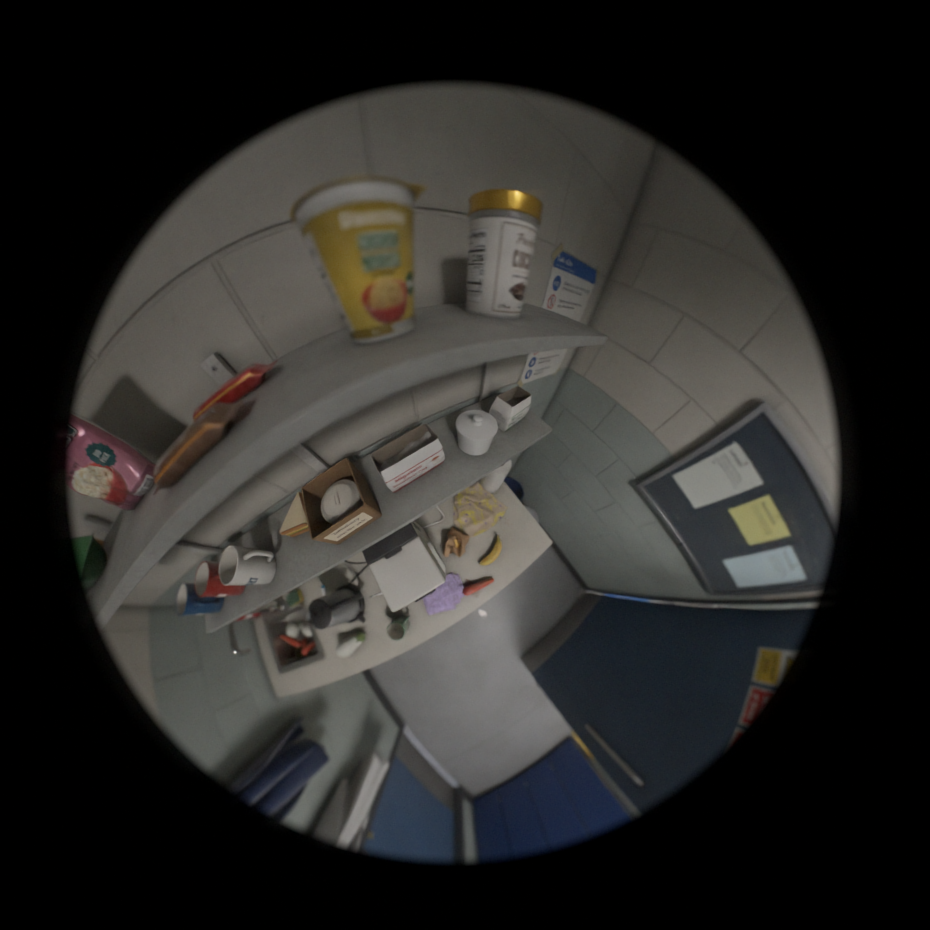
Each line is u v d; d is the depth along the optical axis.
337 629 0.529
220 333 0.074
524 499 1.629
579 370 0.604
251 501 0.251
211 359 0.078
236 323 0.082
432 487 0.341
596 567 1.035
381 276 0.070
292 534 0.267
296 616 0.619
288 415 0.069
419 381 0.104
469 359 0.110
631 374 0.419
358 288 0.072
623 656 0.457
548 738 0.520
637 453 0.531
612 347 0.427
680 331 0.204
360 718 0.501
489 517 0.805
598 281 0.286
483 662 1.014
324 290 0.123
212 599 0.146
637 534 0.643
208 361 0.076
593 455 0.757
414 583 0.411
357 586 0.643
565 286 0.274
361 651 0.491
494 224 0.072
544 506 1.378
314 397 0.076
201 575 0.134
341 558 0.265
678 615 0.375
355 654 0.480
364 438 0.363
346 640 0.477
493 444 0.396
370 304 0.084
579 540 1.125
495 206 0.057
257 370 0.089
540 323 0.159
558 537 1.374
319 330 0.157
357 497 0.281
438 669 0.983
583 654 0.666
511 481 1.482
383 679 0.900
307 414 0.073
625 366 0.423
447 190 0.073
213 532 0.204
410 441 0.342
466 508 0.843
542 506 1.406
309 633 0.532
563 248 0.181
